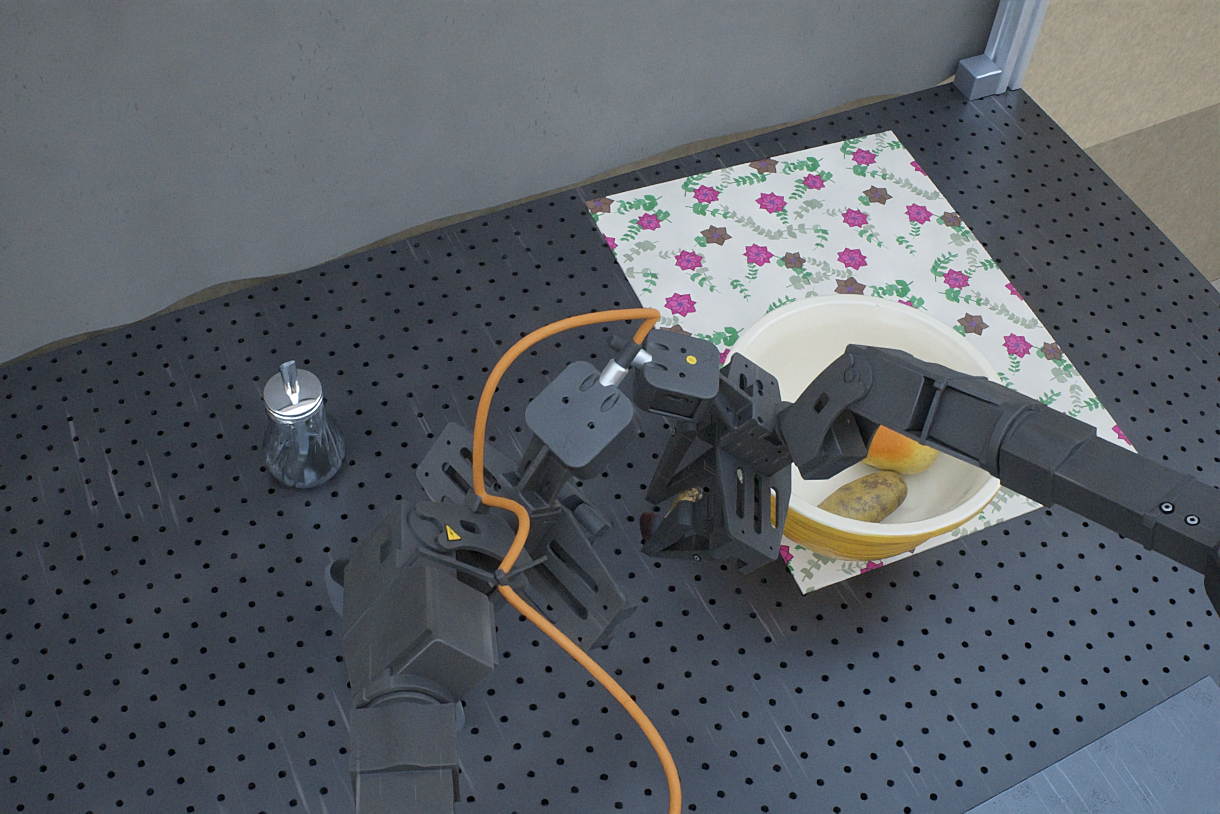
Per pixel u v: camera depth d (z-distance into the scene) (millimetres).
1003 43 1507
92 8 1003
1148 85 1908
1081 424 707
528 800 991
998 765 1022
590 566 726
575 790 1007
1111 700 1059
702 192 1403
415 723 561
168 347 1245
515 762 1010
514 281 1315
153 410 1200
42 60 1013
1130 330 1316
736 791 1002
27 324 1211
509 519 711
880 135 1477
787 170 1431
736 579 1119
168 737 1006
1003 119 1512
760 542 819
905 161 1451
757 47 1379
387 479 1165
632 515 1153
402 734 555
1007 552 1146
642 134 1404
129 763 990
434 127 1269
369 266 1320
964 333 1298
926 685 1064
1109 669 1077
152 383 1218
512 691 1047
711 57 1368
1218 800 957
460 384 1233
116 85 1067
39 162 1086
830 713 1046
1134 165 2067
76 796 971
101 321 1248
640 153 1425
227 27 1071
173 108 1118
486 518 689
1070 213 1420
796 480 1158
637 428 702
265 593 1089
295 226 1267
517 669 1059
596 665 613
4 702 1014
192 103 1122
